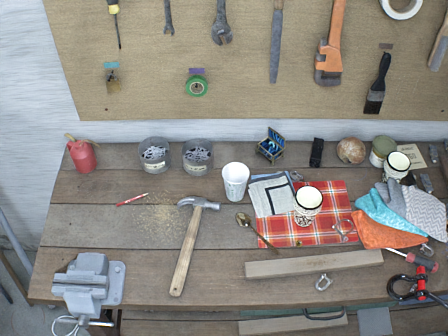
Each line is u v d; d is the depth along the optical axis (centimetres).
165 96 124.6
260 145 138.6
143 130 141.1
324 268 113.2
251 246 120.2
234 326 167.8
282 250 119.3
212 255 118.4
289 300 109.8
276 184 131.7
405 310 169.5
